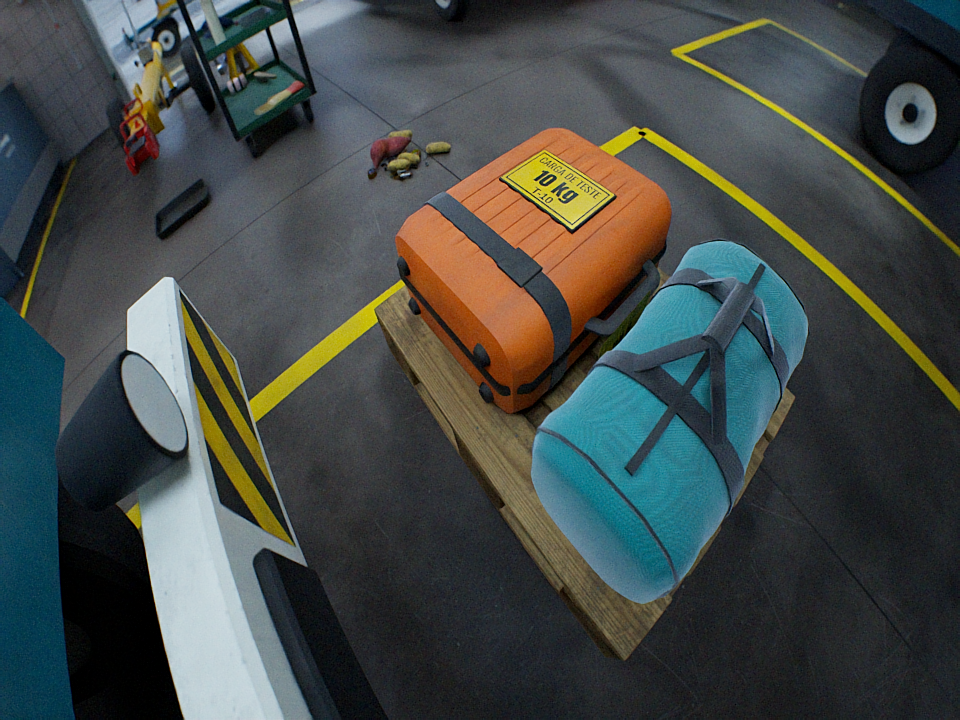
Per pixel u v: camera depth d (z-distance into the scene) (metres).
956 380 0.783
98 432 0.248
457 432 0.731
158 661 0.650
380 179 1.404
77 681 0.503
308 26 2.845
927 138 1.092
